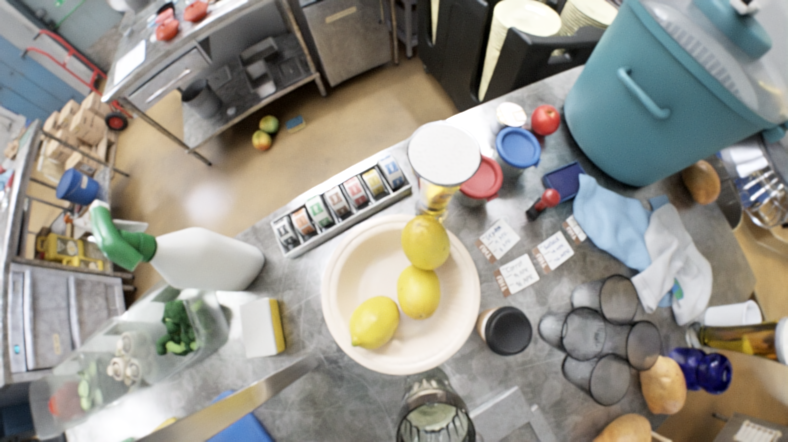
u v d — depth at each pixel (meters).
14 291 0.539
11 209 0.606
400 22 1.552
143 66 0.770
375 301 0.332
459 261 0.353
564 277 0.388
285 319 0.395
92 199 1.330
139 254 0.192
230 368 0.374
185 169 1.590
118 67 0.802
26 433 0.532
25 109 1.458
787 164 0.280
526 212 0.420
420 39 1.357
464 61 1.058
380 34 1.381
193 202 1.501
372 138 1.534
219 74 1.528
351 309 0.367
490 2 0.872
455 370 0.360
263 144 1.486
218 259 0.306
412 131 1.532
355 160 1.496
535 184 0.437
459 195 0.438
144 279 1.366
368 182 0.403
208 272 0.299
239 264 0.353
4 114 1.423
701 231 0.386
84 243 1.246
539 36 0.659
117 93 0.772
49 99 1.643
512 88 0.859
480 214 0.426
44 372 0.549
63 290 0.792
